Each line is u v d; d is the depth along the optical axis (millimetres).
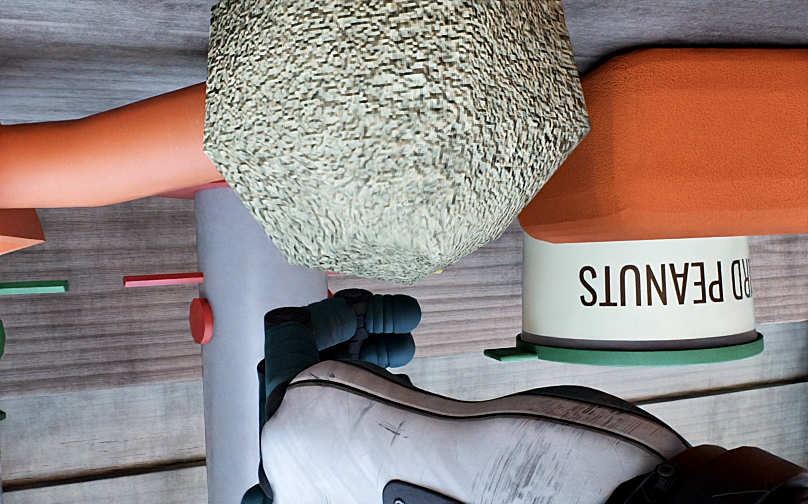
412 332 597
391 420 171
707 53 184
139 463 595
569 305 432
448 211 106
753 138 182
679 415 778
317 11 103
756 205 185
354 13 101
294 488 186
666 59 181
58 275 504
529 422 155
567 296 433
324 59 103
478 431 160
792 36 187
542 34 110
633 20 168
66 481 571
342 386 179
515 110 103
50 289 318
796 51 190
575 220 211
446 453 162
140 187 165
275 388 194
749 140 182
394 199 108
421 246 110
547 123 107
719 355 410
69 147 159
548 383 728
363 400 176
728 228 189
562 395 162
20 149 158
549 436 152
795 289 746
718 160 181
